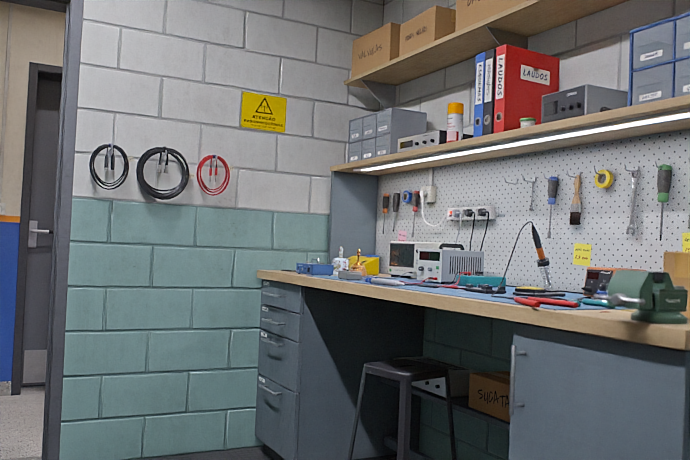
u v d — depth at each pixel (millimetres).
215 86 3203
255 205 3297
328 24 3491
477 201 2806
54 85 4436
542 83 2382
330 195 3446
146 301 3045
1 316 4089
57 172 2900
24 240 4141
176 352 3109
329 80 3493
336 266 3055
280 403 2967
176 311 3110
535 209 2499
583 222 2289
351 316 2949
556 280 2387
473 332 2829
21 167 4145
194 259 3151
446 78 3095
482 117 2389
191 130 3146
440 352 3029
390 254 2993
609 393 1393
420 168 3173
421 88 3278
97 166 2944
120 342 2990
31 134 4161
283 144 3369
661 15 2084
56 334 2851
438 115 3138
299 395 2832
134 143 3020
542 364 1568
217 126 3210
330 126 3496
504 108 2290
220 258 3212
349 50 3551
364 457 2980
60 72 4242
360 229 3500
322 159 3474
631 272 1327
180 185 3058
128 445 3005
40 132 4395
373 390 3002
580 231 2299
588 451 1434
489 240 2725
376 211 3547
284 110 3368
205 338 3176
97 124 2944
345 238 3457
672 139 1997
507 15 2371
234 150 3246
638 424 1326
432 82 3196
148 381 3048
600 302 1676
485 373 2495
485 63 2389
